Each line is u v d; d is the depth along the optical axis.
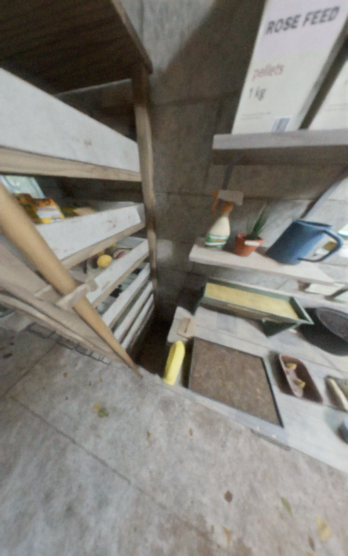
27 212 0.445
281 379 0.465
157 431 0.805
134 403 0.905
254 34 0.253
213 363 0.471
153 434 0.795
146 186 0.468
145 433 0.797
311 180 0.361
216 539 0.564
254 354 0.492
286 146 0.206
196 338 0.546
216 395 0.399
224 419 0.856
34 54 0.278
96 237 0.338
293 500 0.640
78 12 0.206
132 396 0.934
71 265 0.287
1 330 1.311
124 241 0.712
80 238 0.295
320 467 0.718
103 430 0.802
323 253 0.480
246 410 0.374
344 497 0.650
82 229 0.294
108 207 0.590
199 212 0.521
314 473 0.703
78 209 0.493
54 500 0.622
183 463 0.715
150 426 0.821
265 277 0.631
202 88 0.316
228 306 0.548
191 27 0.268
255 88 0.218
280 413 0.364
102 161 0.297
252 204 0.444
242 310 0.540
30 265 0.218
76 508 0.608
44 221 0.328
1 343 1.207
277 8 0.172
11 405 0.878
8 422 0.816
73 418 0.839
